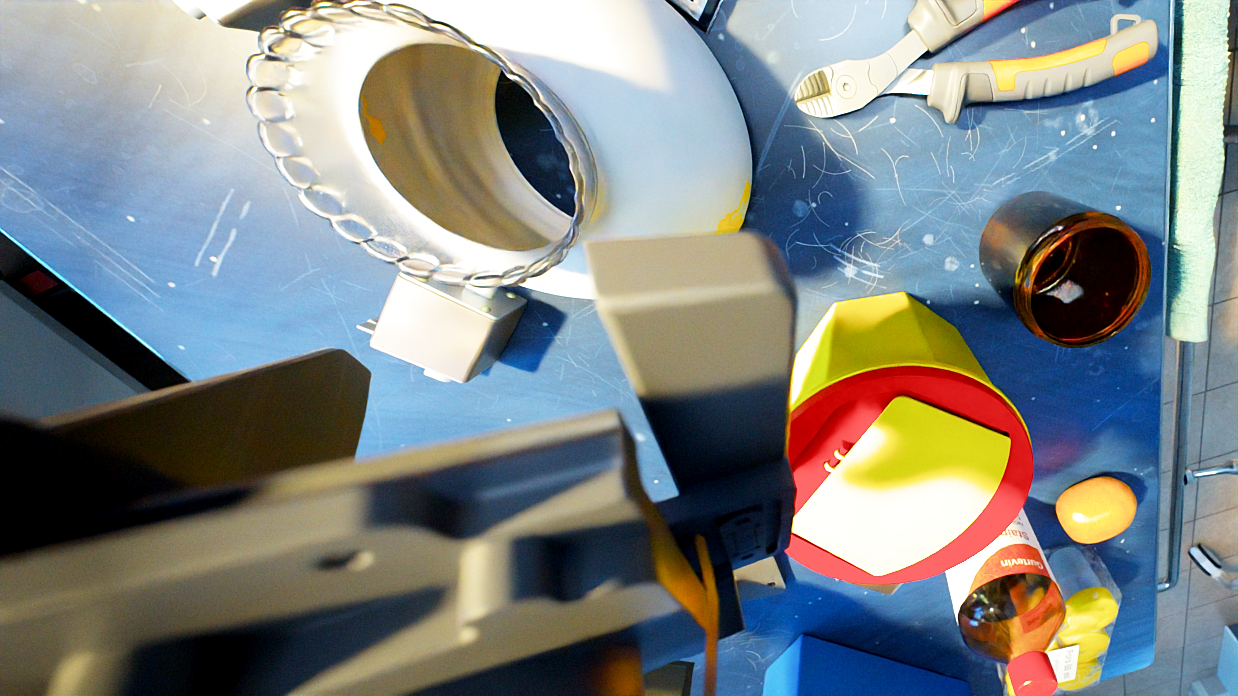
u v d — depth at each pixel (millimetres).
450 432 307
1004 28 251
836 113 251
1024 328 343
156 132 215
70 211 223
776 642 469
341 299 260
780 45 239
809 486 225
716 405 69
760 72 243
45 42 196
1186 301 402
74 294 847
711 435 75
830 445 216
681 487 86
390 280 259
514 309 264
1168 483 1610
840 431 213
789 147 261
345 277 255
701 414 69
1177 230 374
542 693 52
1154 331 364
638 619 58
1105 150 291
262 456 92
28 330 737
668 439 71
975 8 227
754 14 231
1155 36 239
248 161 225
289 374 101
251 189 230
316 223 241
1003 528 255
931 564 258
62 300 848
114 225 228
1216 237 1184
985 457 225
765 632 459
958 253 307
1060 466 418
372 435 299
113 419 70
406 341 249
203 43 204
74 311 859
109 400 791
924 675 528
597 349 297
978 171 285
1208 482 1644
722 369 62
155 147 217
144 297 244
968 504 238
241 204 233
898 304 291
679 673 311
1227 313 1305
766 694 459
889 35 244
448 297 243
